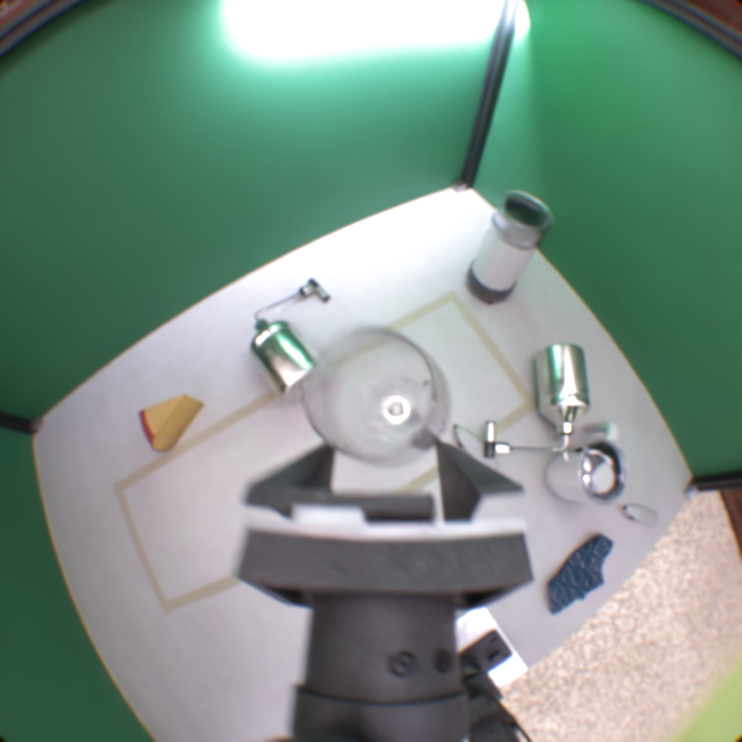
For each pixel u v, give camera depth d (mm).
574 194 498
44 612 294
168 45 199
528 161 548
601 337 604
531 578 76
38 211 253
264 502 102
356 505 97
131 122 259
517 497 495
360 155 537
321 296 621
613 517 467
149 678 346
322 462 160
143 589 424
